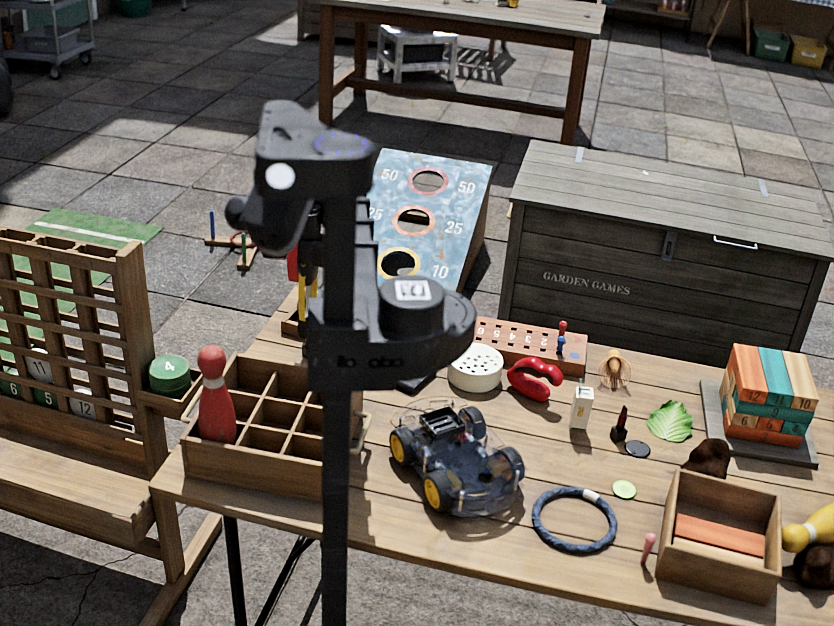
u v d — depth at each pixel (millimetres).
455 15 4353
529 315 3072
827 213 4396
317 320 1024
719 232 2720
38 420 2101
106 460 2087
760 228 2774
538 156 3167
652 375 1744
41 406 1863
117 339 1685
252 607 2067
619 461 1512
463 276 3354
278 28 6840
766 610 1231
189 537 2245
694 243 2765
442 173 3608
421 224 3835
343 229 961
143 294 1657
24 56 5418
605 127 5256
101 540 2081
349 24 6375
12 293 1740
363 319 1033
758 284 2775
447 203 3495
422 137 4872
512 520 1375
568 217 2839
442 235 3383
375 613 2079
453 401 1533
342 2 4470
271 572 2166
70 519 1881
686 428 1588
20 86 5364
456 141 4853
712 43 7548
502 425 1581
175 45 6281
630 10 7465
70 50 5568
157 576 2124
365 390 1066
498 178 4436
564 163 3126
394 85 5030
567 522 1377
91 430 1858
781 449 1539
